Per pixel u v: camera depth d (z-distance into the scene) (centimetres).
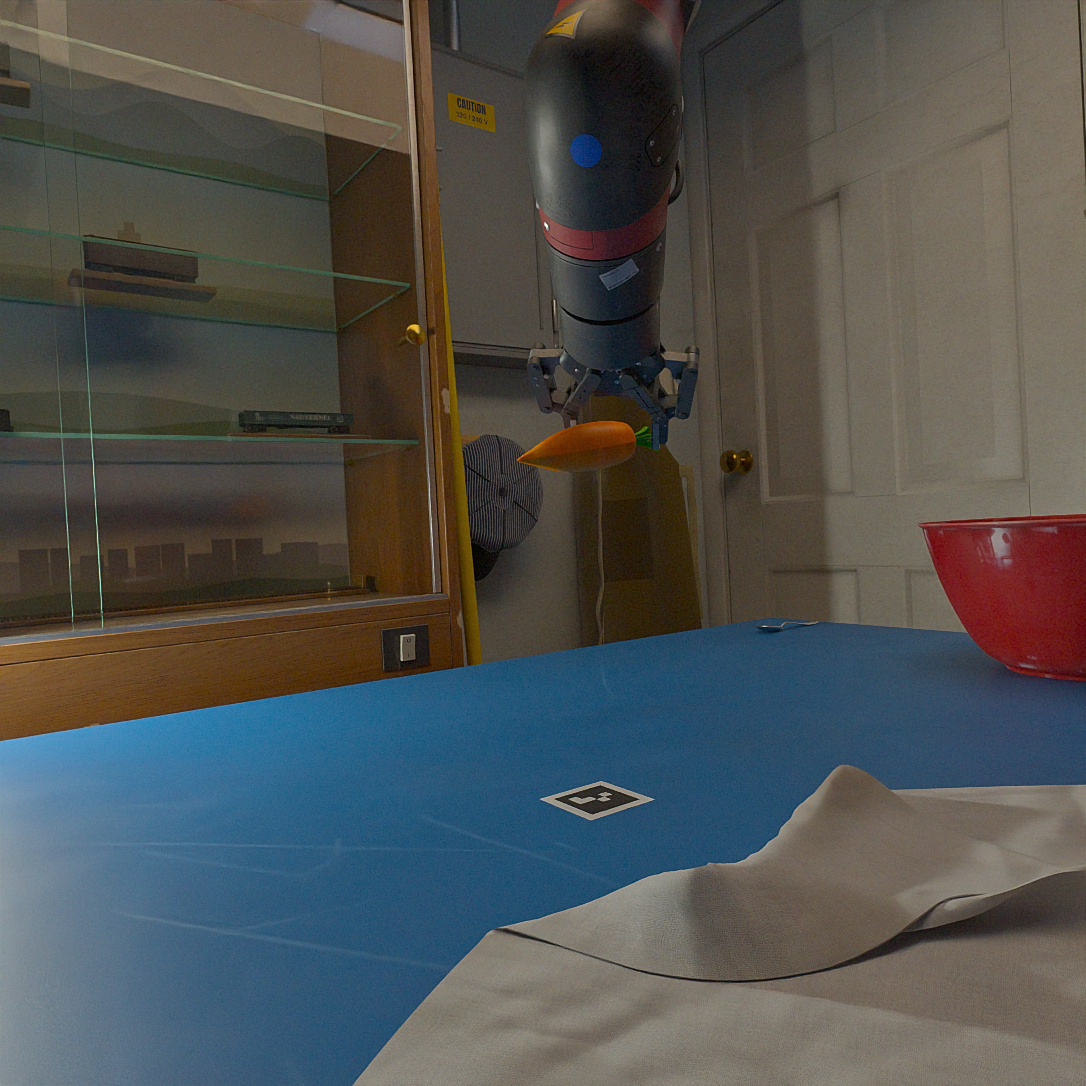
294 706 82.2
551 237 52.9
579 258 52.7
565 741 63.4
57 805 54.1
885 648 98.0
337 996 29.8
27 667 85.1
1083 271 129.9
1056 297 133.3
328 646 104.0
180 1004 29.8
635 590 180.4
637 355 60.1
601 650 108.1
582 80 43.5
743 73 182.8
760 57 178.8
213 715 79.9
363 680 106.6
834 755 56.0
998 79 138.9
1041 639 73.5
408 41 114.4
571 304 56.5
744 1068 24.5
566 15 44.9
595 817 46.5
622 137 45.2
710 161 191.9
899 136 153.8
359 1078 25.0
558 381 172.8
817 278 170.3
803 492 176.7
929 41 148.6
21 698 84.8
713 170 191.3
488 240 152.0
